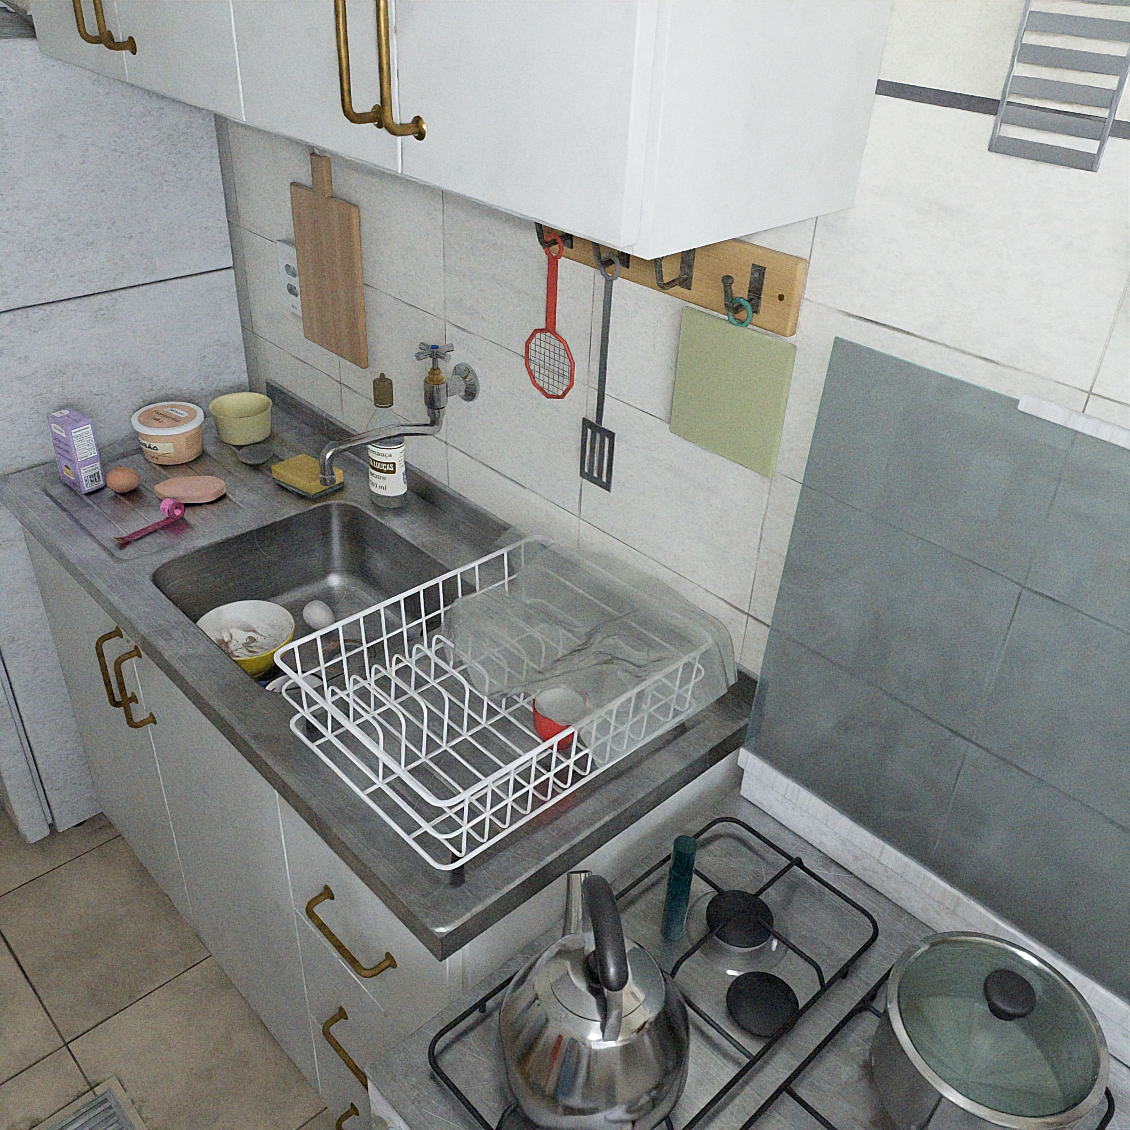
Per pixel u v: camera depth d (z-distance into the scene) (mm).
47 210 1658
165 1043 1846
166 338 1886
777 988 1044
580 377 1366
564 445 1439
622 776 1216
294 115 1077
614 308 1277
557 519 1509
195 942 2022
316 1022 1522
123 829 2052
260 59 1087
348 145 1027
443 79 892
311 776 1194
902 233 971
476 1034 1000
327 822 1138
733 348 1107
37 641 1964
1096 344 880
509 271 1395
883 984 1067
